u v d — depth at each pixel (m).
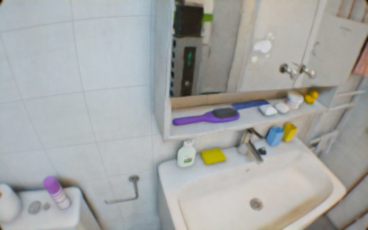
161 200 0.794
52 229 0.503
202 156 0.767
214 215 0.698
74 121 0.527
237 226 0.659
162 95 0.444
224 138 0.805
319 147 1.046
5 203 0.443
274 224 0.657
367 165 0.998
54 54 0.400
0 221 0.456
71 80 0.455
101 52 0.444
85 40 0.412
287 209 0.717
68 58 0.420
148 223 1.077
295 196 0.773
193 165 0.746
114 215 0.905
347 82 0.943
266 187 0.823
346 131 1.161
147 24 0.443
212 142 0.793
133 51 0.472
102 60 0.457
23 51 0.361
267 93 0.733
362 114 1.024
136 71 0.508
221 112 0.583
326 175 0.729
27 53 0.368
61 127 0.521
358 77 0.970
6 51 0.342
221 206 0.736
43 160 0.563
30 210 0.517
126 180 0.761
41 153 0.544
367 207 0.980
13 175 0.549
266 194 0.791
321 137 1.008
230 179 0.783
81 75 0.458
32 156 0.537
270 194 0.790
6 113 0.424
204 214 0.698
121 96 0.536
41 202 0.560
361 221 1.012
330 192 0.659
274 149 0.855
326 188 0.706
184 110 0.615
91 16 0.384
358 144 1.065
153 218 1.052
